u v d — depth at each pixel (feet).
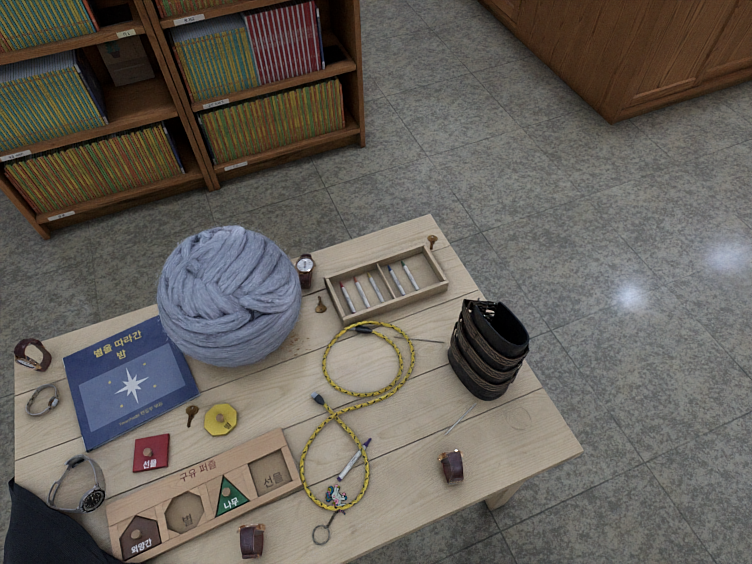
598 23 6.805
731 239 5.970
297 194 6.583
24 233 6.322
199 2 4.947
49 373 3.324
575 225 6.157
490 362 2.805
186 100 5.566
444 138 7.133
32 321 5.579
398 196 6.514
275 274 2.875
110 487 2.902
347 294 3.565
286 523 2.769
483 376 2.945
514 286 5.673
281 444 2.974
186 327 2.762
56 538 2.708
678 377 5.005
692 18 6.261
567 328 5.351
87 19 4.701
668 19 6.075
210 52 5.358
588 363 5.116
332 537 2.723
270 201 6.524
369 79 7.982
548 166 6.755
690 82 7.192
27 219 5.932
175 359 3.324
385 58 8.302
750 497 4.362
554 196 6.441
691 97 7.454
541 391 3.162
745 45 7.199
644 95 7.017
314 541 2.706
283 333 3.019
